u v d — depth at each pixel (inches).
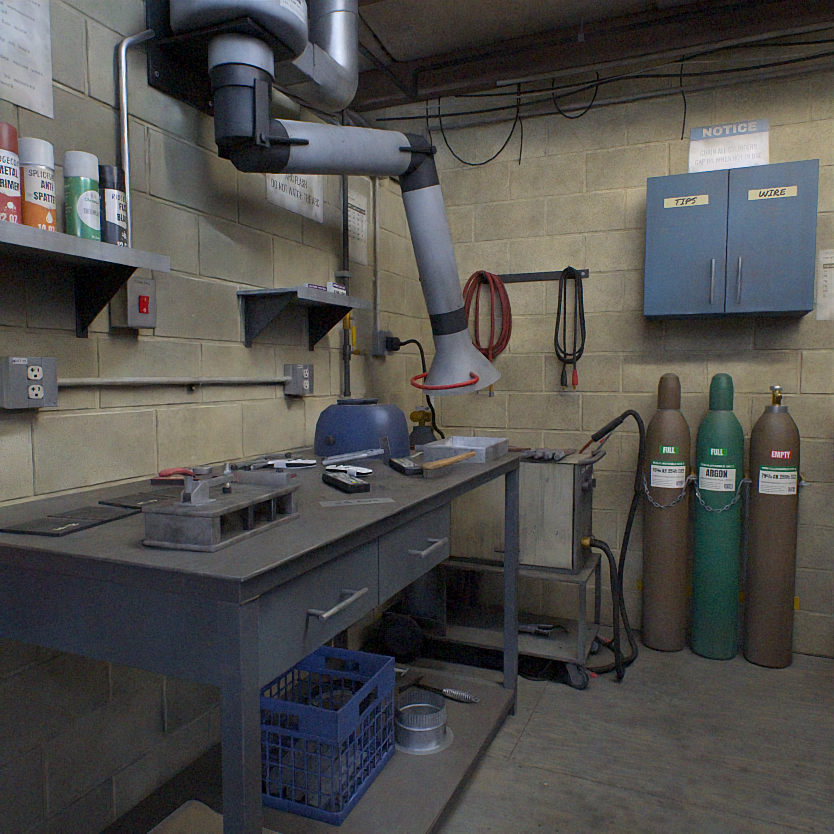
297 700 85.82
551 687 97.14
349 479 60.60
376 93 131.62
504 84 117.96
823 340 104.55
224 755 36.41
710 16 107.58
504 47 121.04
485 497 101.23
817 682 98.62
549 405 122.36
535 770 76.80
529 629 105.48
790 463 100.57
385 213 115.05
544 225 120.60
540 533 98.21
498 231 124.00
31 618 44.90
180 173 70.44
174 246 69.95
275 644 39.63
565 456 103.32
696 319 111.62
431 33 116.17
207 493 41.57
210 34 64.06
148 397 67.24
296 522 46.83
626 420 117.14
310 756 72.85
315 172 74.57
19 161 49.94
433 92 124.05
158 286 68.04
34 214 50.19
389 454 76.88
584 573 97.67
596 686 97.44
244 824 36.19
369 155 78.58
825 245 103.61
